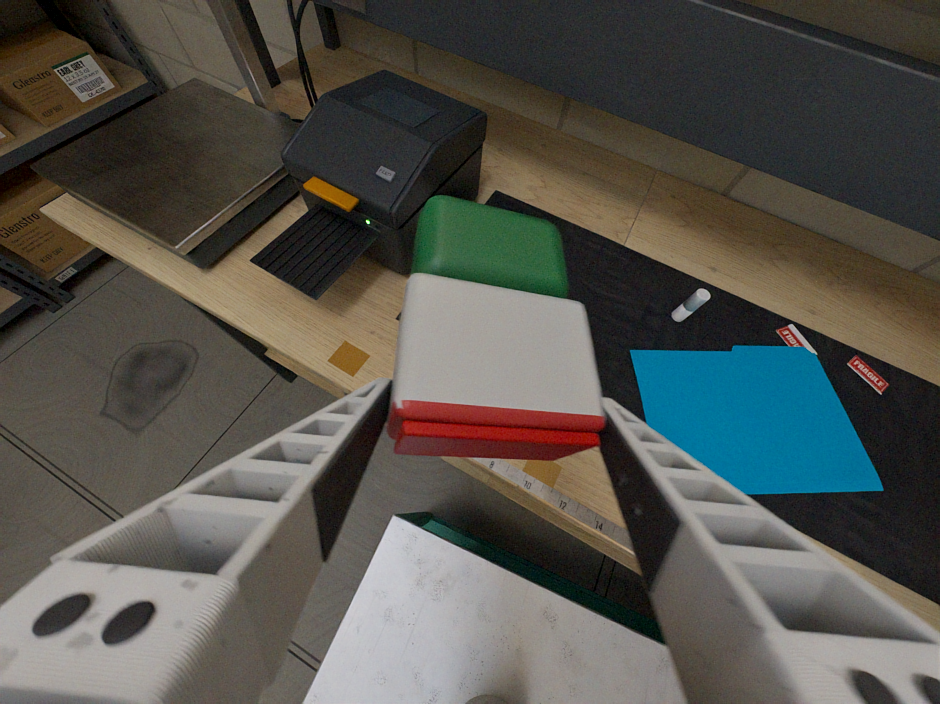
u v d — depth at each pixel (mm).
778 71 394
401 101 503
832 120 404
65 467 1187
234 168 560
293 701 973
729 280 635
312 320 527
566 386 99
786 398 527
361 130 467
